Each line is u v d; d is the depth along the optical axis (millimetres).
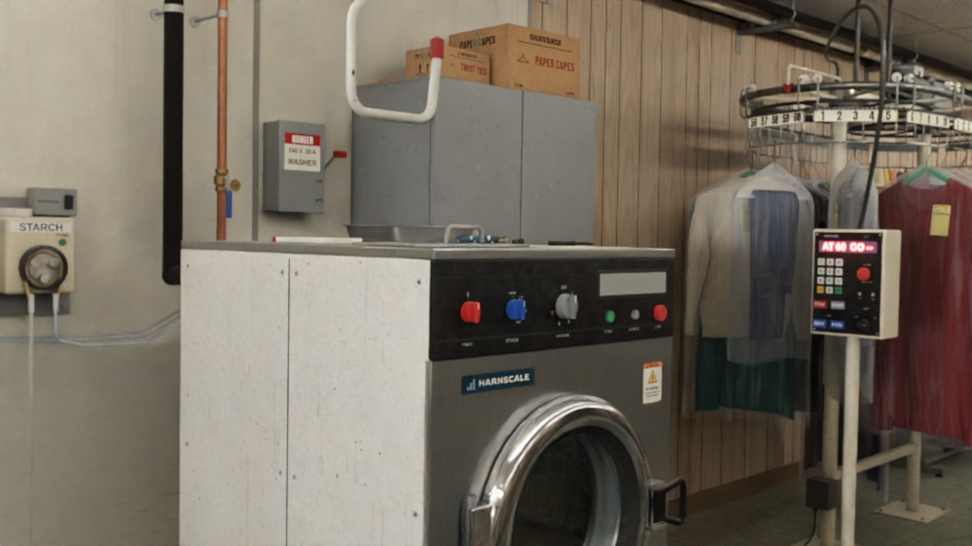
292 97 3168
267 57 3097
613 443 2143
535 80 3443
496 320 1914
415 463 1837
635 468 2183
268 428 2165
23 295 2588
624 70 4373
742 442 5197
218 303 2297
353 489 1965
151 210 2847
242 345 2231
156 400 2880
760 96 4127
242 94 3040
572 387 2089
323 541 2035
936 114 4048
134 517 2846
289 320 2105
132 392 2828
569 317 2036
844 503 3299
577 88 3590
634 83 4427
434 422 1815
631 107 4418
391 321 1878
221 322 2290
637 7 4422
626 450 2159
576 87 3587
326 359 2019
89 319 2732
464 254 1847
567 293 2060
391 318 1878
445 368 1830
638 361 2250
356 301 1949
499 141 3255
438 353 1811
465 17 3686
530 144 3361
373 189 3256
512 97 3291
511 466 1908
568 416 2006
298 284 2081
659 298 2291
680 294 4744
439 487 1830
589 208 3595
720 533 4576
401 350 1860
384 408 1896
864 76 6034
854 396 3277
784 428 5508
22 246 2502
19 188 2589
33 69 2602
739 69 5039
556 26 4045
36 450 2645
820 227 4528
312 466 2057
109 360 2776
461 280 1844
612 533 2234
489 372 1912
